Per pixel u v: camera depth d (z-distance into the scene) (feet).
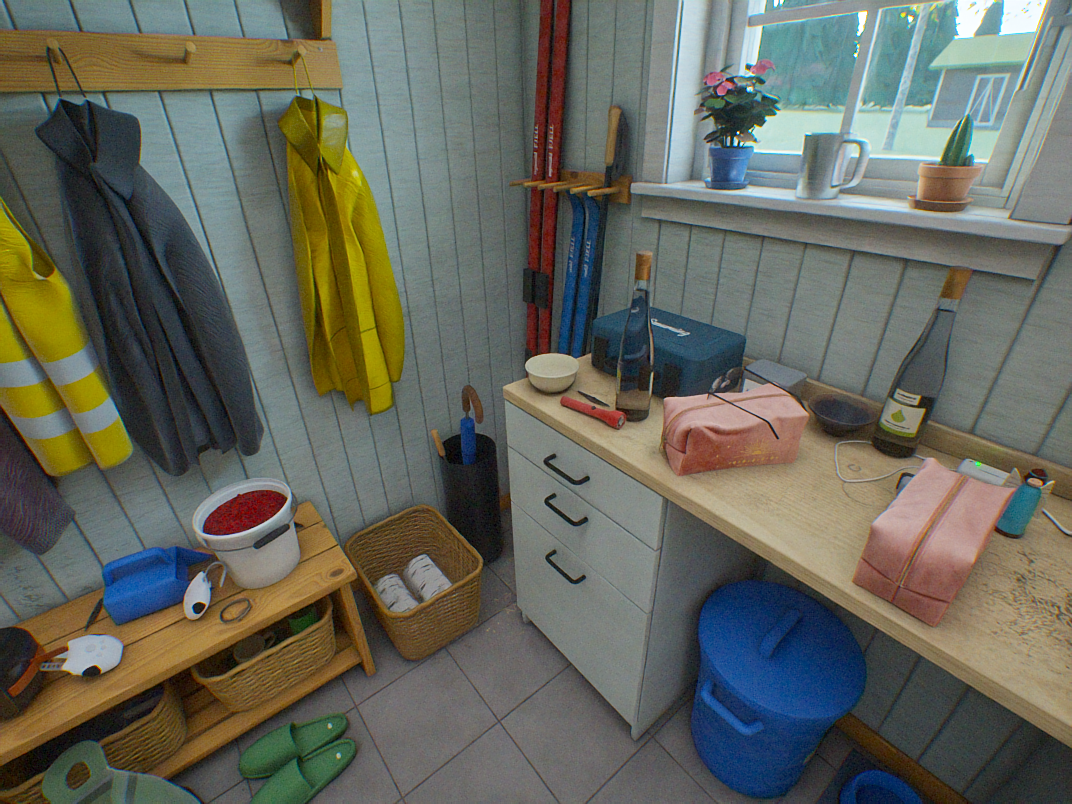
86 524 4.087
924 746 3.999
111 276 3.324
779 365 3.733
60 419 3.430
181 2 3.297
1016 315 2.733
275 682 4.576
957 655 2.016
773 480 3.000
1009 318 2.760
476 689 4.989
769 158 3.846
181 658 3.726
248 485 4.472
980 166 2.704
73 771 3.680
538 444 4.005
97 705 3.441
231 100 3.654
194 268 3.575
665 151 4.031
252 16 3.548
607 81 4.273
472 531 6.025
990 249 2.699
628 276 4.823
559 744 4.524
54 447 3.428
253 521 4.113
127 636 3.897
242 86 3.611
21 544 3.454
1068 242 2.487
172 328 3.636
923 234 2.907
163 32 3.298
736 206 3.723
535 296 5.578
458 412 6.082
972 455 3.064
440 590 5.737
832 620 3.930
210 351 3.811
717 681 3.763
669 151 4.042
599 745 4.507
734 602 4.086
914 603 2.125
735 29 3.727
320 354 4.700
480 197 5.194
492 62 4.741
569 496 3.901
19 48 2.899
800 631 3.813
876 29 3.139
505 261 5.684
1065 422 2.717
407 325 5.226
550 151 4.822
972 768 3.747
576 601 4.374
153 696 4.417
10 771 3.763
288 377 4.667
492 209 5.333
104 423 3.538
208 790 4.269
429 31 4.302
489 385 6.227
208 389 3.959
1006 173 2.862
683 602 3.951
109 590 3.938
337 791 4.246
